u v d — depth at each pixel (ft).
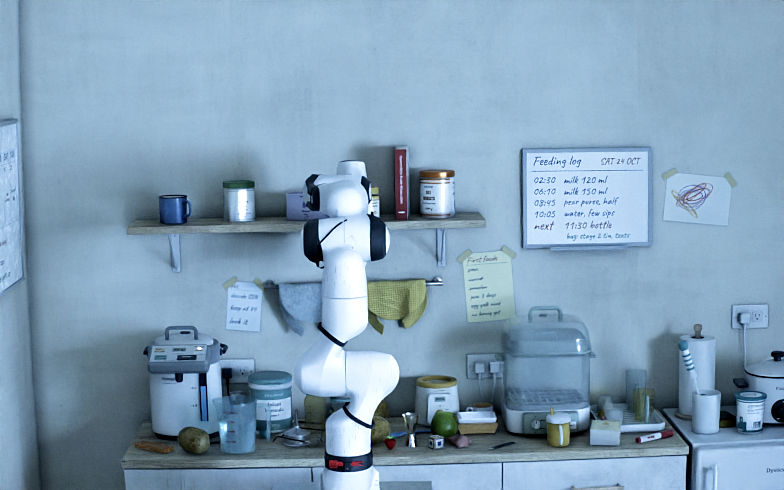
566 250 14.814
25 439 14.307
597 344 14.945
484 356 14.897
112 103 14.489
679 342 13.908
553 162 14.664
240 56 14.471
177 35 14.425
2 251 13.423
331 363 11.675
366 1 14.442
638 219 14.763
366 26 14.473
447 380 14.658
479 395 14.974
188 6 14.392
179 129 14.543
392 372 11.721
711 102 14.670
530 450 13.540
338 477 11.702
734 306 14.916
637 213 14.755
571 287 14.863
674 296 14.908
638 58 14.593
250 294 14.768
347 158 14.631
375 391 11.712
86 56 14.421
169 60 14.454
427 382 14.433
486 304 14.853
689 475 13.721
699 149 14.727
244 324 14.799
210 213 14.657
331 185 12.402
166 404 13.977
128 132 14.530
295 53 14.485
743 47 14.609
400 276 14.795
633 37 14.565
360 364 11.699
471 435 14.132
